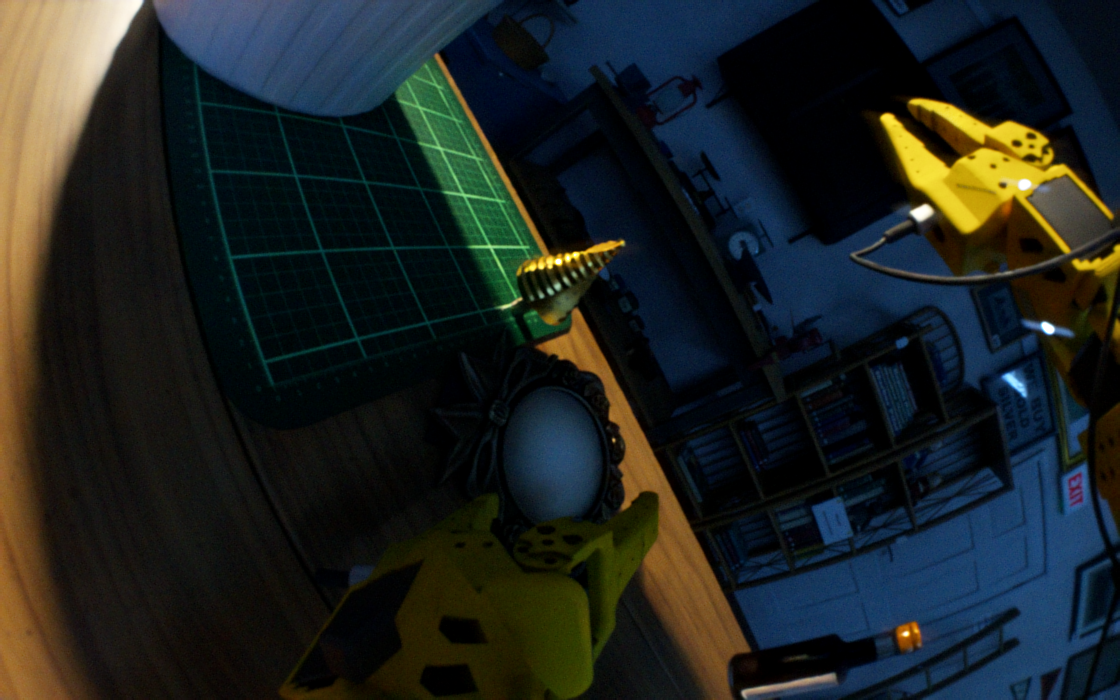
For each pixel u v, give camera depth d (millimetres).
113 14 105
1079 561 1240
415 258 246
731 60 1580
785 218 1854
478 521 164
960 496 1517
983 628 1555
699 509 2039
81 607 58
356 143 241
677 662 278
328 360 171
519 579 95
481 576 96
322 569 119
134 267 110
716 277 1599
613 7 1942
